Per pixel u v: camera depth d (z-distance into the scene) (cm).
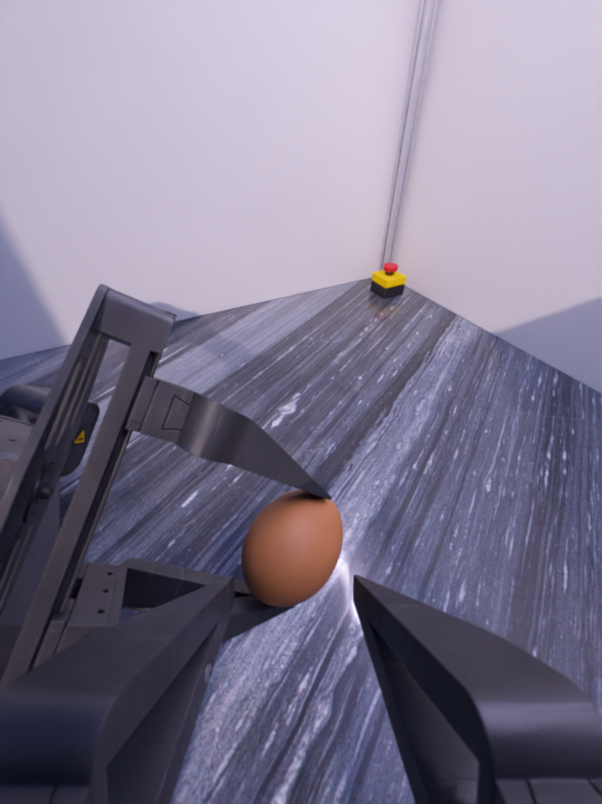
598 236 58.9
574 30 53.9
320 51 68.2
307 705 32.1
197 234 77.6
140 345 11.4
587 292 62.7
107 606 12.5
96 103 58.4
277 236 86.3
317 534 14.3
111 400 11.2
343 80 72.9
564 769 5.2
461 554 42.7
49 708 5.5
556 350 70.5
